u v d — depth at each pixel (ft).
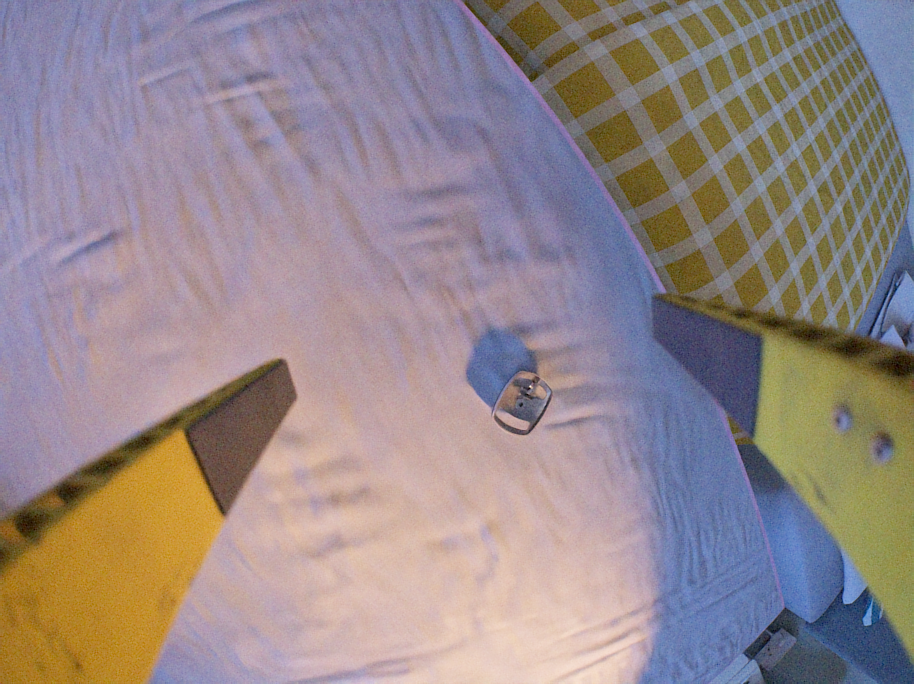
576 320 1.001
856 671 2.220
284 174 0.816
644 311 1.041
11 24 0.491
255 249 0.825
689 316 0.257
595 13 1.445
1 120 0.572
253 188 0.805
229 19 0.720
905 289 2.197
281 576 0.923
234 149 0.782
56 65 0.602
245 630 0.918
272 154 0.804
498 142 0.906
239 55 0.746
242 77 0.758
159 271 0.779
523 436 0.980
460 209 0.908
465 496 0.997
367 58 0.814
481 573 1.039
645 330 1.048
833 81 1.724
